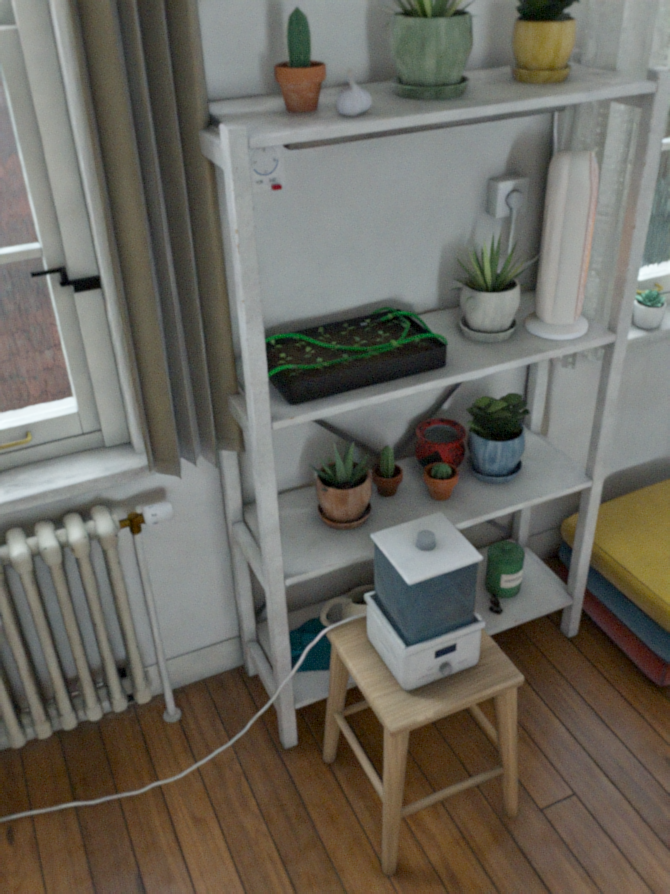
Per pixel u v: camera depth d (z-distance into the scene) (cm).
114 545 186.7
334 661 191.8
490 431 214.3
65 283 173.6
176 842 197.1
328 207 184.7
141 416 176.2
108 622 214.7
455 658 174.6
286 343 188.0
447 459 213.7
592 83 166.1
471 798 204.4
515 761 190.3
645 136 171.9
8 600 183.6
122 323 163.6
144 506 202.4
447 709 171.0
